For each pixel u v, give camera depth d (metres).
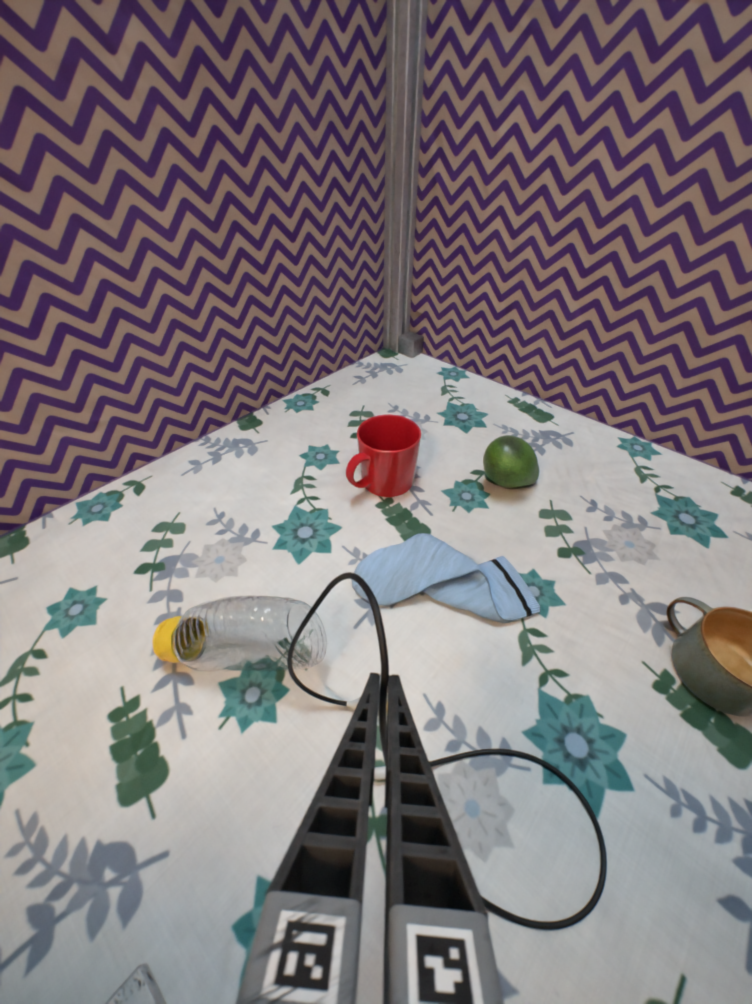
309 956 0.080
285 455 0.594
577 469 0.574
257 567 0.453
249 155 0.484
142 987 0.229
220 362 0.591
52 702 0.350
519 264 0.614
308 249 0.607
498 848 0.283
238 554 0.466
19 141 0.344
